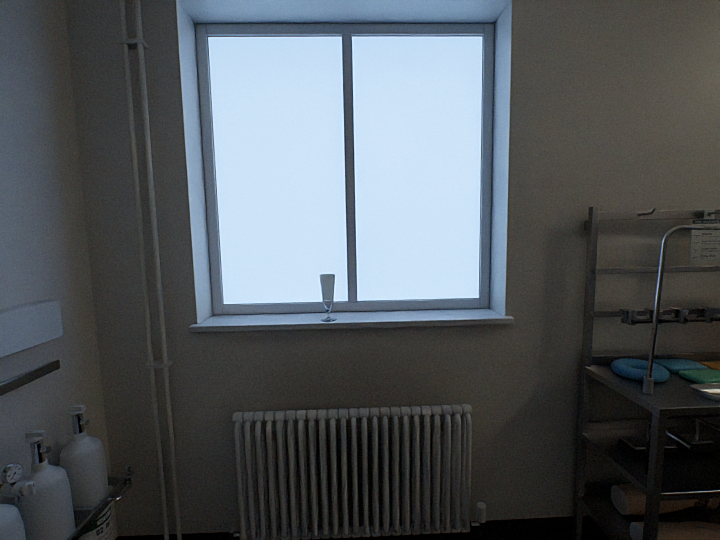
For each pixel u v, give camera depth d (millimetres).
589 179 1569
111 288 1550
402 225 1755
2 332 1081
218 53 1643
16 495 956
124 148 1490
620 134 1553
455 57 1680
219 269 1730
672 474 1340
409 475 1688
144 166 1501
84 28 1436
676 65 1529
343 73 1654
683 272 1628
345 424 1526
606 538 1727
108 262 1537
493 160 1709
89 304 1529
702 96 1547
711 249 1548
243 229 1732
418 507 1566
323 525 1561
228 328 1550
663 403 1244
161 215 1524
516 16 1487
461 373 1643
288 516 1633
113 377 1591
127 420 1614
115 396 1601
